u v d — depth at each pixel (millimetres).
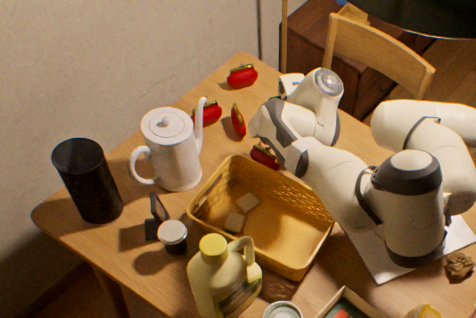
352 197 971
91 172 1236
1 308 1837
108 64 1646
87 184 1257
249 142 1588
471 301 1434
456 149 1047
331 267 1426
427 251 991
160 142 1318
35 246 1805
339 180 1002
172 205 1450
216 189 1429
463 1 644
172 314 1305
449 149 1044
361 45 1858
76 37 1507
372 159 1622
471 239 1519
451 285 1449
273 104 1182
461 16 653
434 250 1003
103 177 1276
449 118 1191
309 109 1234
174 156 1360
